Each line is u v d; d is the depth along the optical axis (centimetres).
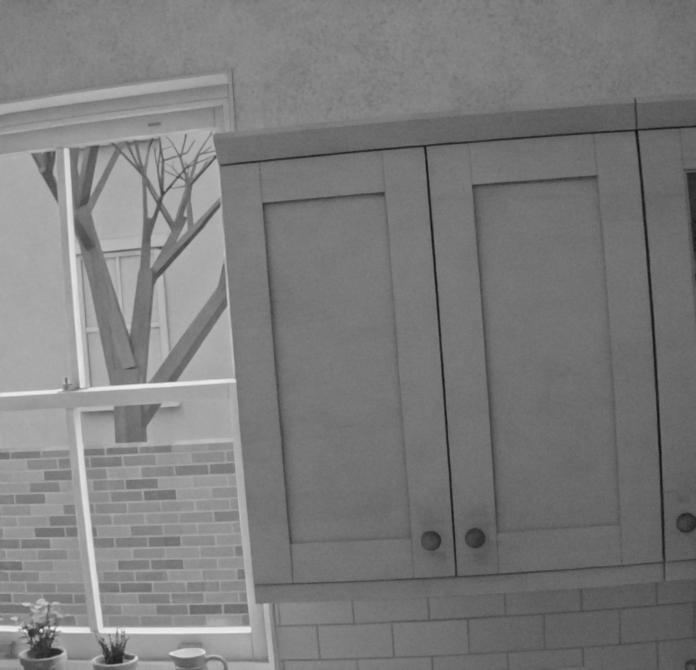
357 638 235.9
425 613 233.8
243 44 235.6
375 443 202.0
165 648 256.4
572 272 196.3
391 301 200.7
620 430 195.3
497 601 231.6
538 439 198.1
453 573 200.1
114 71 239.7
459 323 198.5
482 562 199.3
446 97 230.3
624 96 225.3
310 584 204.1
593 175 194.4
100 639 249.4
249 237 203.0
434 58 230.3
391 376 201.2
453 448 199.4
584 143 194.4
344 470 202.9
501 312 198.2
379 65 231.9
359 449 202.4
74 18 240.6
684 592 226.2
